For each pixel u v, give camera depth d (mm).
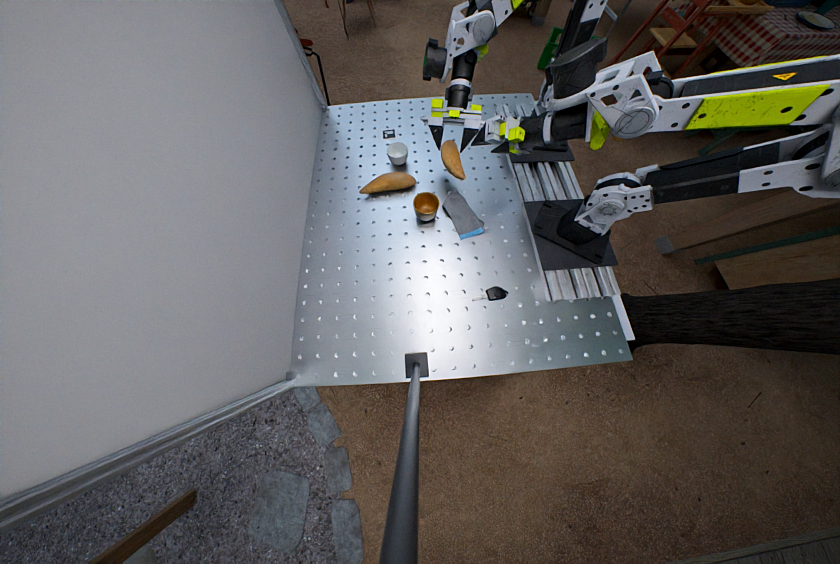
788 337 593
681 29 1283
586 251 494
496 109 700
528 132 362
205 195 301
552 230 514
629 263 1435
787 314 584
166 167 249
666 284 1378
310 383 467
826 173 190
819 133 198
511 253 557
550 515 1004
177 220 260
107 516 1031
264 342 404
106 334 187
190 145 280
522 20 2548
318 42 2487
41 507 132
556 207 535
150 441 203
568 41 392
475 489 1053
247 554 979
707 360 1213
